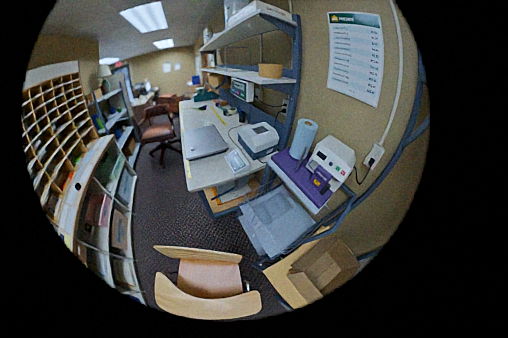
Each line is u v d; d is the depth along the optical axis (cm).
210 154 77.7
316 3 29.7
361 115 29.2
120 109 157.0
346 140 38.2
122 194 87.2
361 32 16.6
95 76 110.2
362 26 14.5
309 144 48.4
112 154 112.5
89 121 82.0
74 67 45.3
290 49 61.8
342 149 34.2
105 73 111.9
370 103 23.5
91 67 95.2
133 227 69.4
